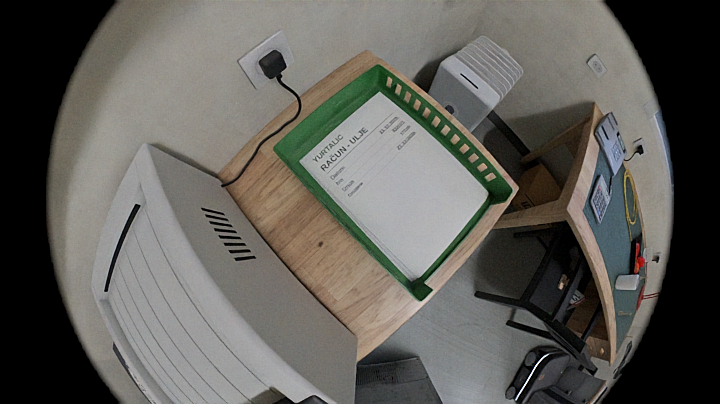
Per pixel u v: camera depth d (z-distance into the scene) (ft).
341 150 1.415
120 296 0.652
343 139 1.427
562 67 1.908
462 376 3.381
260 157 1.451
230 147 1.379
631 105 0.948
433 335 3.578
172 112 0.792
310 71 1.405
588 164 1.533
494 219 1.367
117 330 0.562
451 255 1.336
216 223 0.908
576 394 1.607
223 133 1.228
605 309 1.262
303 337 0.778
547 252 2.527
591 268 1.414
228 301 0.587
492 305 3.634
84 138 0.331
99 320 0.691
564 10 1.080
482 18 2.445
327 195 1.391
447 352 3.504
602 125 1.467
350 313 1.288
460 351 3.495
